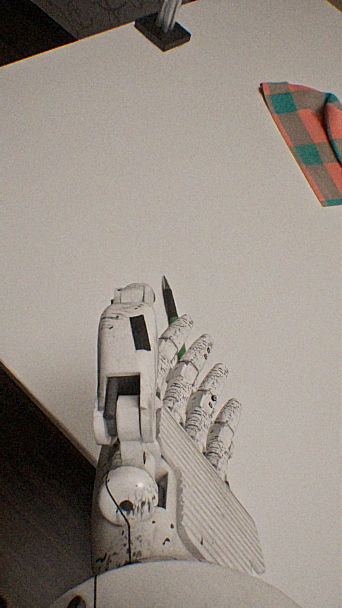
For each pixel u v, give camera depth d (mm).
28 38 1510
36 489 981
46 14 1409
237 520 171
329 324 475
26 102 493
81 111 512
